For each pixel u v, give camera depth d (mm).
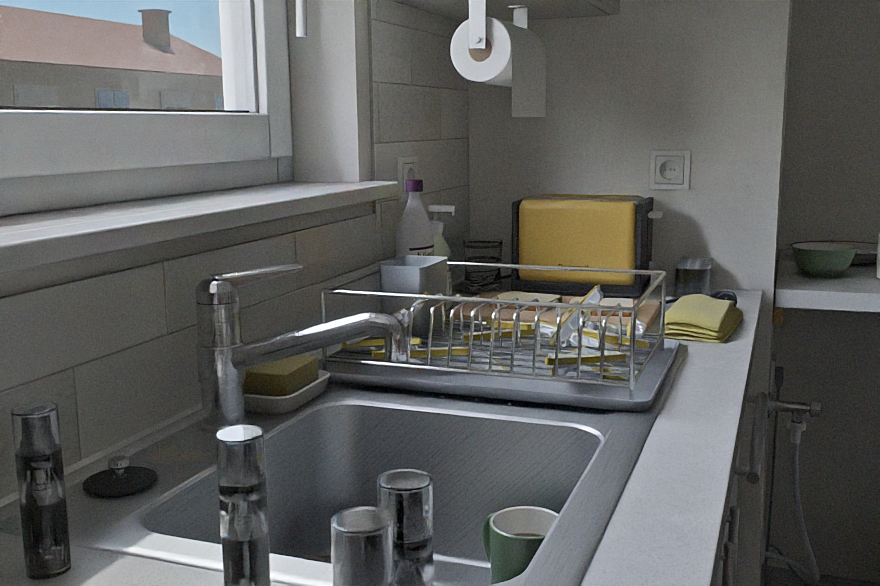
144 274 1022
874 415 2440
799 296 1859
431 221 1687
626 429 1025
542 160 1978
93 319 950
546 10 1776
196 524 899
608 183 1936
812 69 2352
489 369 1159
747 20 1788
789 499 2555
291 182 1544
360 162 1537
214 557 734
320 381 1151
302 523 1091
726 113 1830
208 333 1011
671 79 1856
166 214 1011
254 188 1409
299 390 1105
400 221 1578
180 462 941
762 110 1806
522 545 956
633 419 1059
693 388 1188
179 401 1094
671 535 769
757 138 1818
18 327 858
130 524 798
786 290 1867
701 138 1855
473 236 2063
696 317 1450
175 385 1085
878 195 2347
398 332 945
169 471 917
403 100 1673
